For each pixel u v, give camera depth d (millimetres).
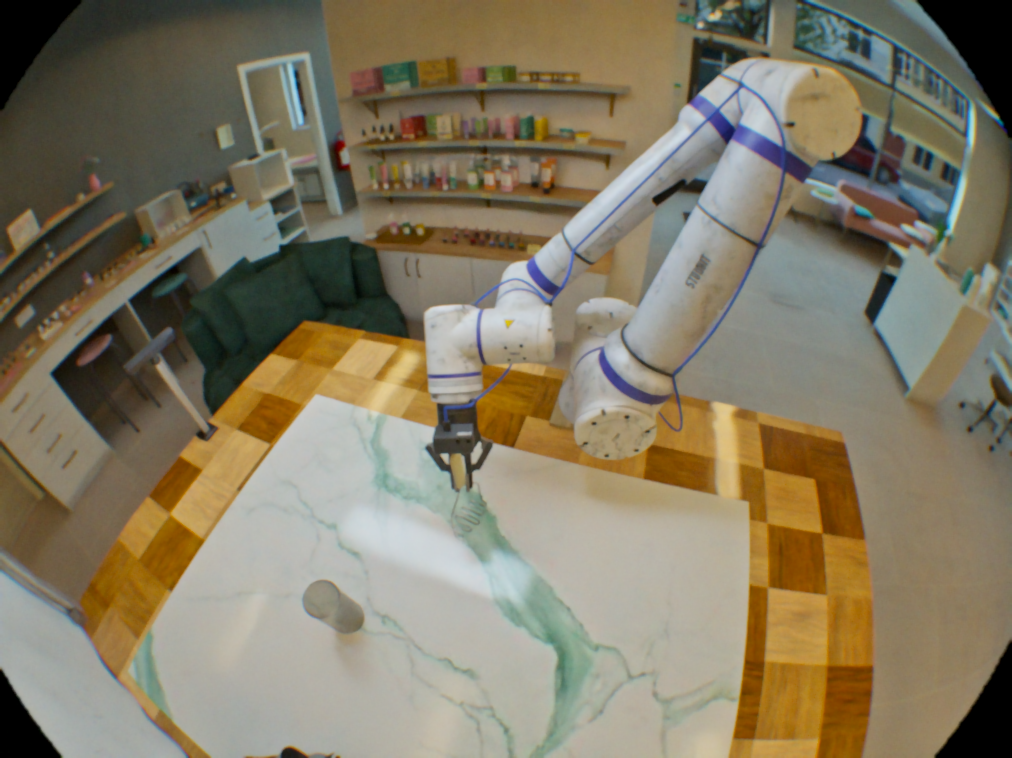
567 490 888
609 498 867
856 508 766
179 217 2515
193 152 2512
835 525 746
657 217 4181
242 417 1088
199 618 656
